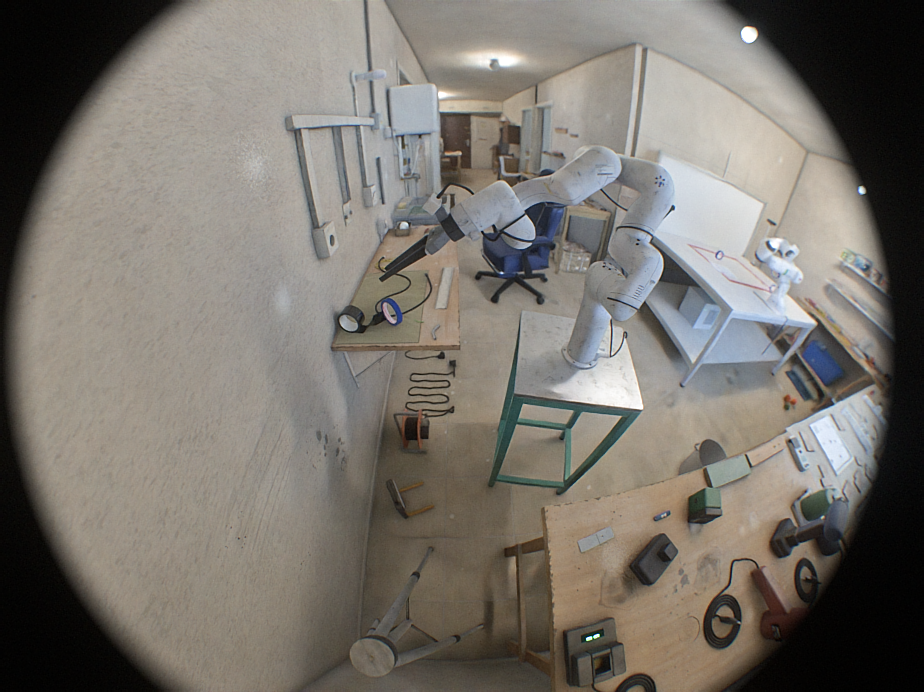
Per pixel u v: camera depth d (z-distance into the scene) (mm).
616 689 186
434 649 340
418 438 1328
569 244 2769
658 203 420
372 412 1378
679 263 1586
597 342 715
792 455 422
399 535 1127
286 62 354
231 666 171
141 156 148
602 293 582
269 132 410
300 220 644
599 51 1296
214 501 315
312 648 413
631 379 733
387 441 1510
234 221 387
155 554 161
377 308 1043
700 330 1769
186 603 169
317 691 297
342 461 945
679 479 505
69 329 103
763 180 1364
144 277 209
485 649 697
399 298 1084
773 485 388
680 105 1200
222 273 380
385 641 245
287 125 459
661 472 1220
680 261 1570
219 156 295
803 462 370
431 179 4573
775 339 1753
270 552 425
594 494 1210
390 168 1590
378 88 1073
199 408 325
